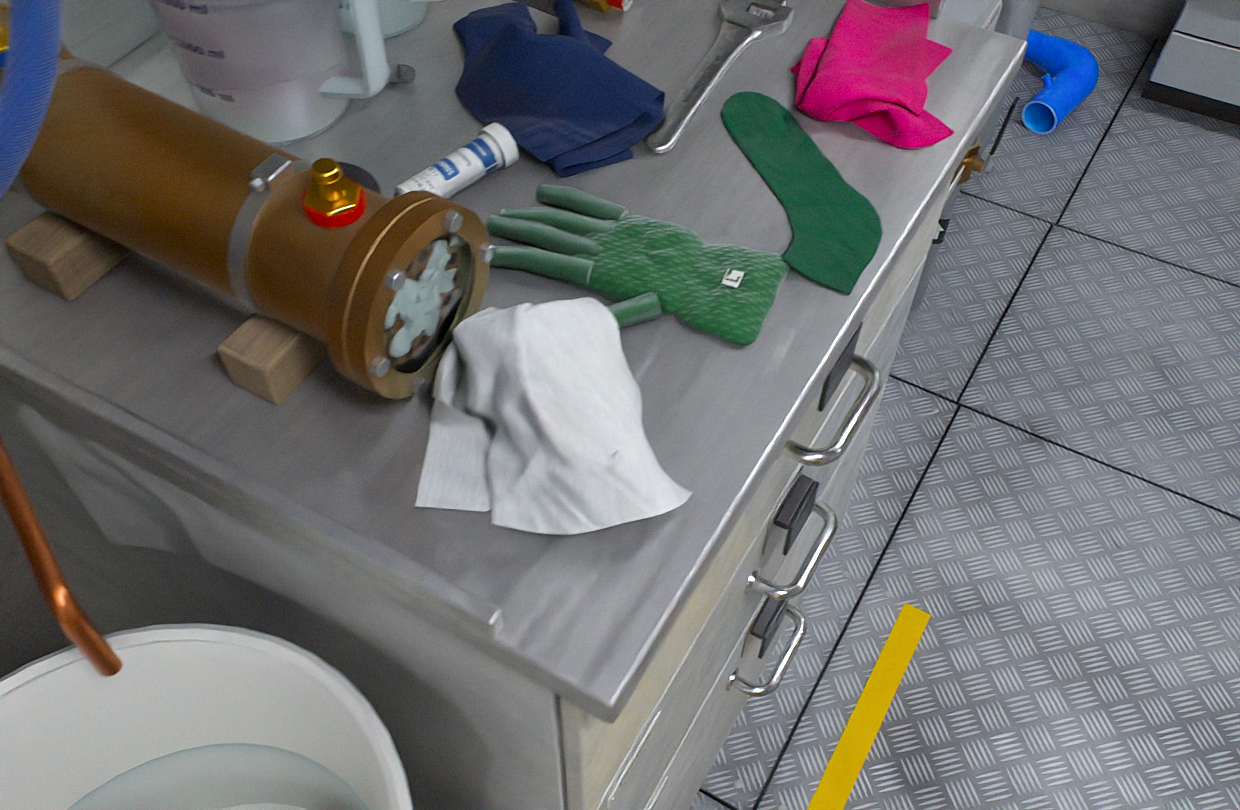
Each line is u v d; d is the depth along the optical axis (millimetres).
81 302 815
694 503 722
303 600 813
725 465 740
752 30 1006
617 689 646
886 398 1926
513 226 848
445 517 713
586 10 1037
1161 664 1645
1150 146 2316
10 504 719
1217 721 1597
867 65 979
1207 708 1608
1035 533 1770
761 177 909
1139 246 2148
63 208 759
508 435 717
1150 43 2514
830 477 1306
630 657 658
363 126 936
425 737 911
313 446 744
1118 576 1728
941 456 1855
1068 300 2065
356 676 887
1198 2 2159
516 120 935
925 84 957
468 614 652
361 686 900
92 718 813
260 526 730
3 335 796
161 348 792
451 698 800
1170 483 1831
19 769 799
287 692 796
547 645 662
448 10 1033
